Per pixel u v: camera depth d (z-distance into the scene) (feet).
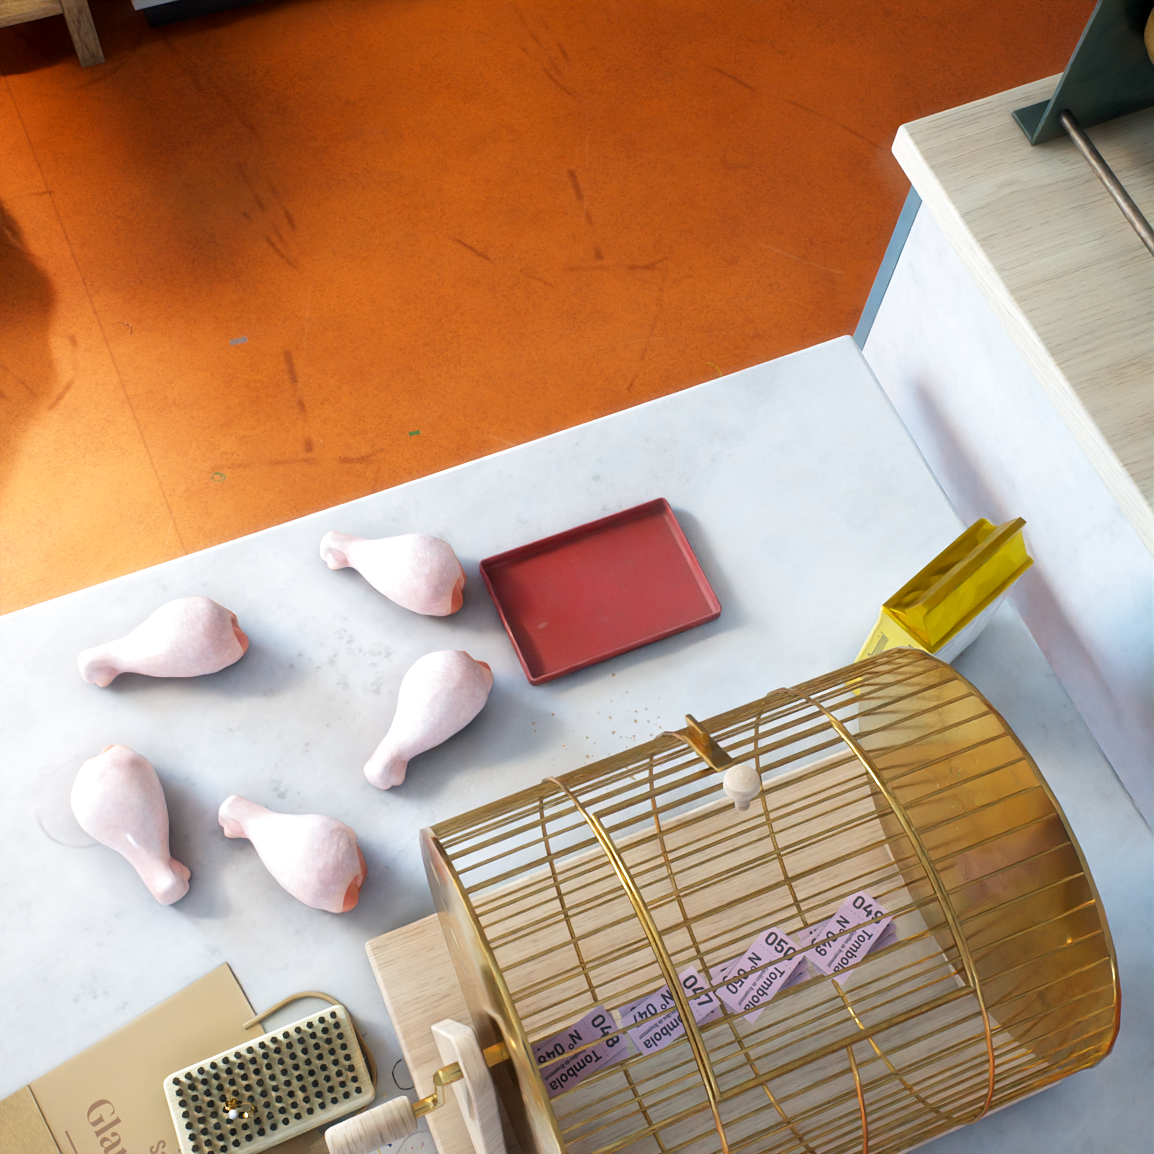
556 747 3.912
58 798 3.795
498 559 4.103
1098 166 3.965
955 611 3.604
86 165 7.605
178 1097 3.442
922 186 4.125
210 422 7.043
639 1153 3.460
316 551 4.113
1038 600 4.386
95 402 7.054
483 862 2.782
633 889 2.691
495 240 7.559
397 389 7.172
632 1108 3.498
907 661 3.166
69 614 4.001
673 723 3.956
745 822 3.524
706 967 3.494
